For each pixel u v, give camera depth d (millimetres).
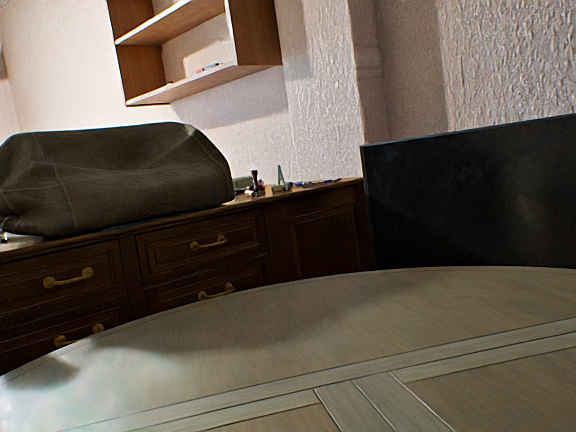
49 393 764
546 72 1534
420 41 1810
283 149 2422
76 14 3797
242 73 2424
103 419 655
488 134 1433
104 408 685
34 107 4806
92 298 1313
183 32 2834
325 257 1778
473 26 1667
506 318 789
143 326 1020
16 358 1216
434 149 1552
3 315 1199
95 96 3821
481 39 1655
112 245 1343
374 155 1704
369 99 1907
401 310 889
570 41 1477
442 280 1031
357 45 1871
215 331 923
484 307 848
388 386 627
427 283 1025
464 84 1719
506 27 1594
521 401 555
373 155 1707
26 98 4917
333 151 2024
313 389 648
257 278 1611
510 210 1427
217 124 2773
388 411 570
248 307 1040
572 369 609
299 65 2079
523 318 780
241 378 710
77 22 3810
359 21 1877
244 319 966
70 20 3891
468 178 1494
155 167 1508
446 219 1564
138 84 2973
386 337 779
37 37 4430
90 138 1499
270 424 579
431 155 1562
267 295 1108
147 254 1399
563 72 1502
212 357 802
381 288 1036
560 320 756
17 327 1215
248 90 2534
